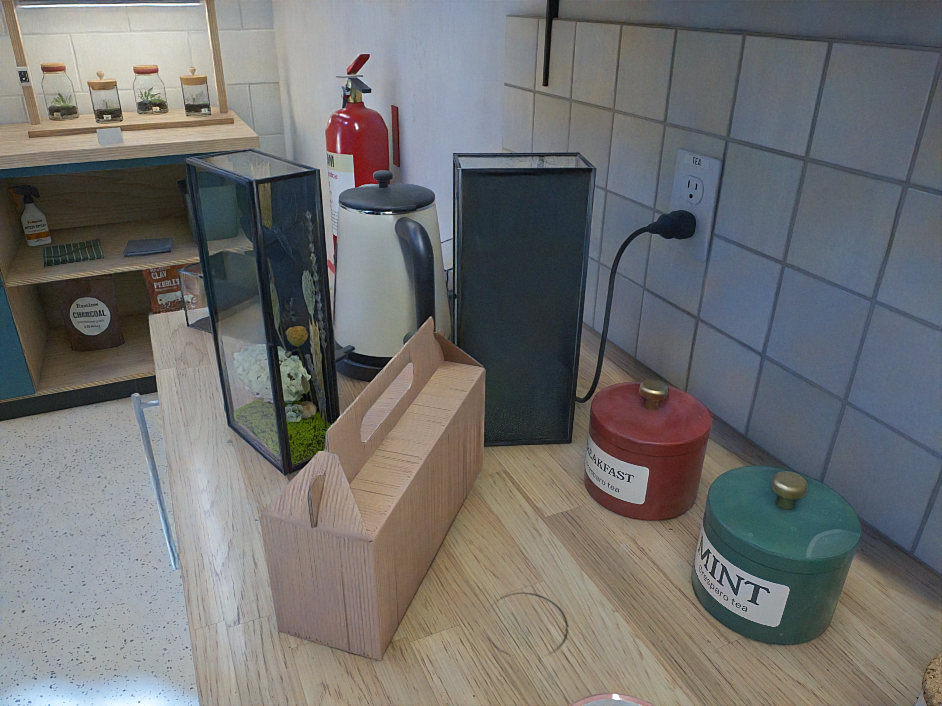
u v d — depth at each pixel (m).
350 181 1.637
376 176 0.867
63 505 2.070
